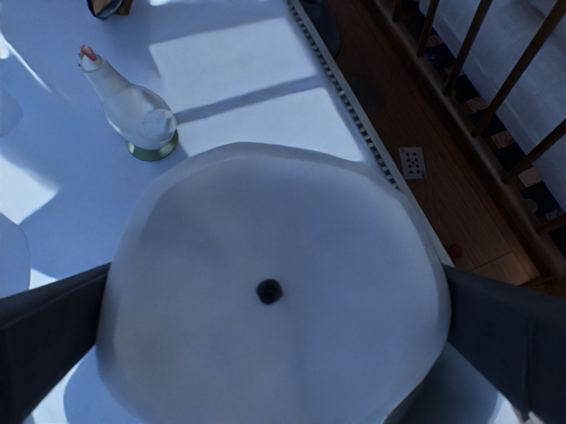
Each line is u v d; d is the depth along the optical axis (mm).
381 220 80
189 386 76
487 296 69
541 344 56
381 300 78
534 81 554
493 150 644
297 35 437
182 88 406
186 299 82
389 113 1020
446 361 266
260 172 85
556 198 583
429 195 938
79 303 75
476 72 638
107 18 409
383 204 80
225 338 81
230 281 84
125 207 356
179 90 405
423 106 1032
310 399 79
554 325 55
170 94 403
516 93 580
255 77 414
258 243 87
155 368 75
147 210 83
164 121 295
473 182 955
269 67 420
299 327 82
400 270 79
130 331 75
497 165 582
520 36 565
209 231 84
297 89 410
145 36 430
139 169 370
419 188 944
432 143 991
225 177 84
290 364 81
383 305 78
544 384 55
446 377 272
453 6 632
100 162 372
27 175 364
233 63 420
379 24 764
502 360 64
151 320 78
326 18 1047
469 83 690
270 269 86
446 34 673
